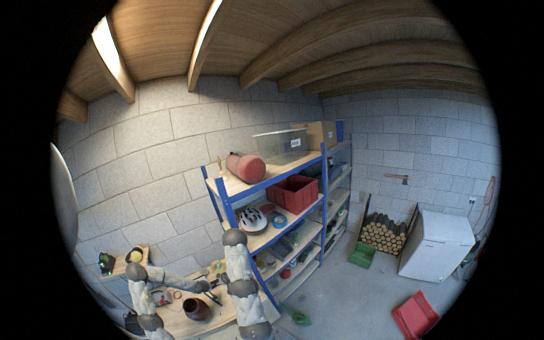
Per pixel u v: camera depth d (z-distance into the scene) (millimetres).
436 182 778
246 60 711
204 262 851
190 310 374
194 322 319
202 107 786
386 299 603
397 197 1270
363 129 1475
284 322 753
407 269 710
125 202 455
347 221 2020
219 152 919
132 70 295
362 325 440
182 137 724
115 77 169
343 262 1435
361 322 484
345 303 819
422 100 736
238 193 572
